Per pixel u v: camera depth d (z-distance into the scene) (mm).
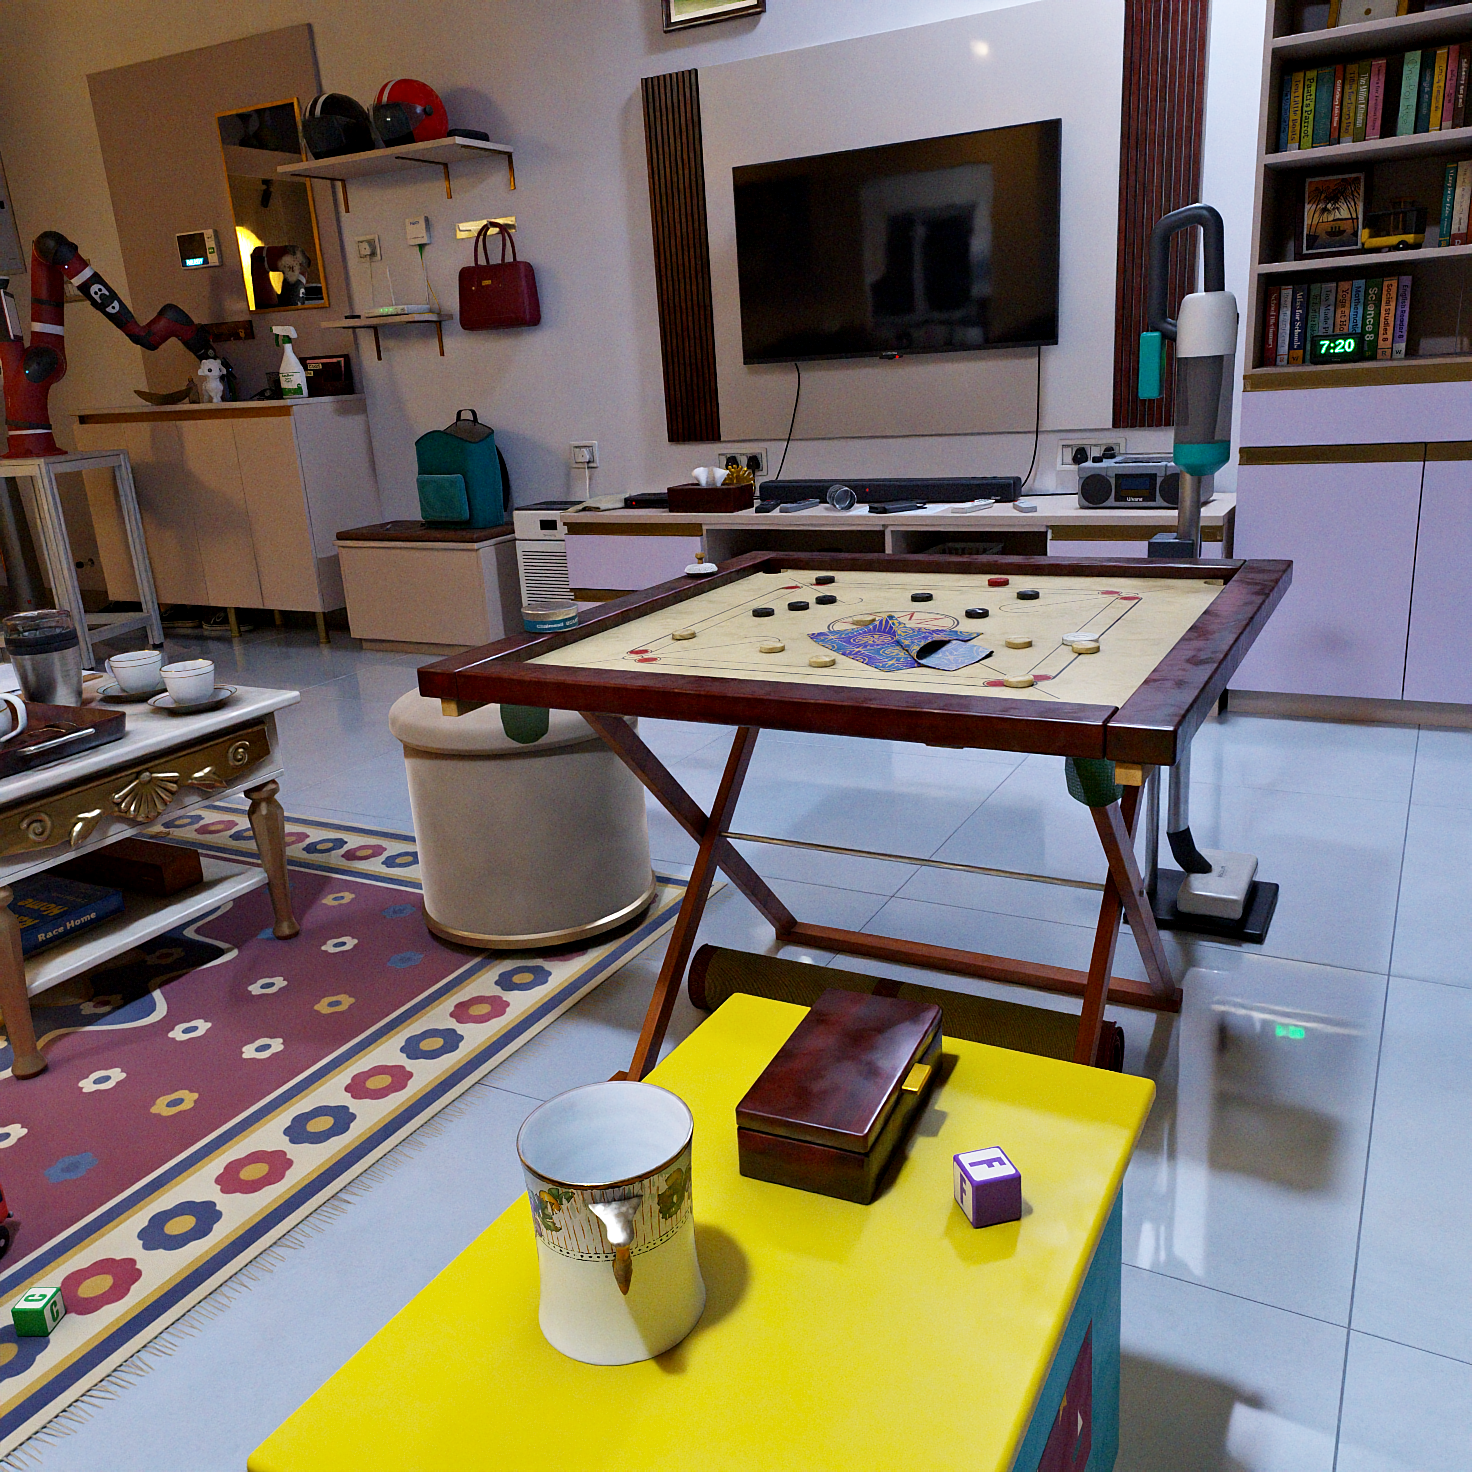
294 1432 733
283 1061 1904
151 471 4965
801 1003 1848
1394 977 1947
